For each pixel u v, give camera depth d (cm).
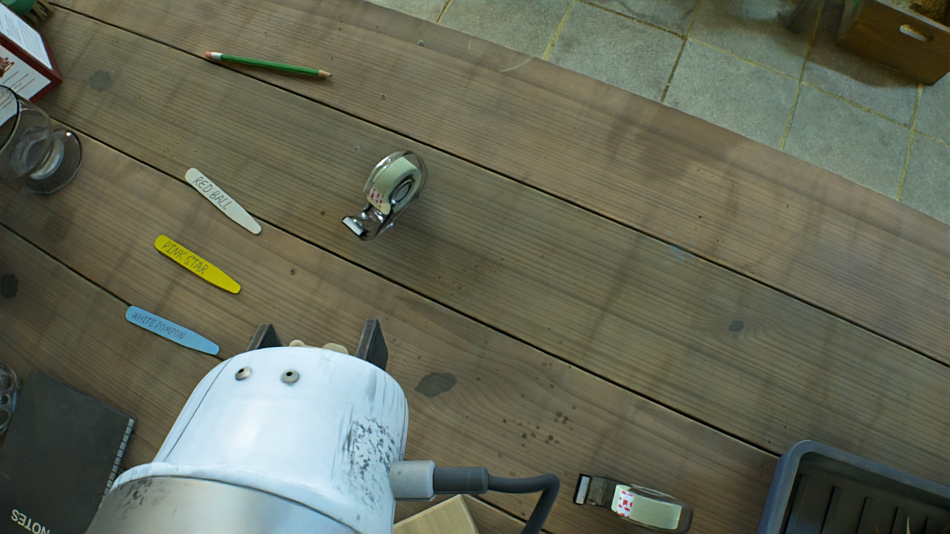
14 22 58.0
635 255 50.8
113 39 63.8
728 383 47.0
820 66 140.7
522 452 47.1
